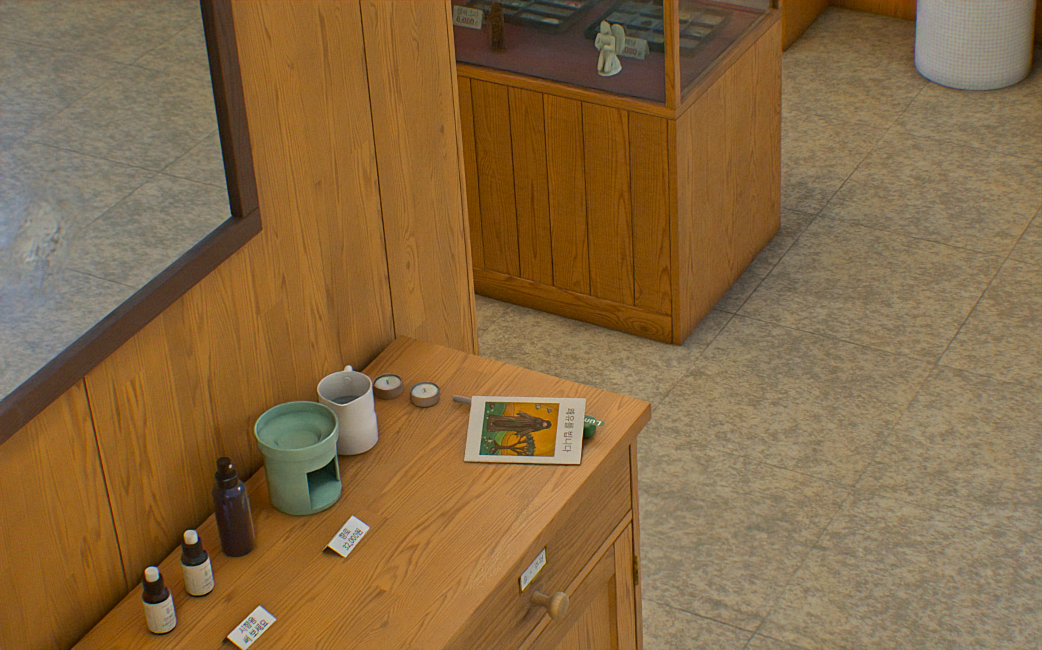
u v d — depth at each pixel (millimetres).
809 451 4051
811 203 4836
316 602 2475
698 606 3694
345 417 2679
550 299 4489
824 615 3653
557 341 4420
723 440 4097
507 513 2596
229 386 2624
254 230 2554
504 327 4476
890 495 3922
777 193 4678
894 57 5438
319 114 2662
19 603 2347
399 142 2851
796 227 4751
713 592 3723
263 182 2587
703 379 4274
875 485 3950
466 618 2437
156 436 2510
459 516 2596
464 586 2485
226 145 2479
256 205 2546
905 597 3679
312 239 2715
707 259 4399
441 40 2887
